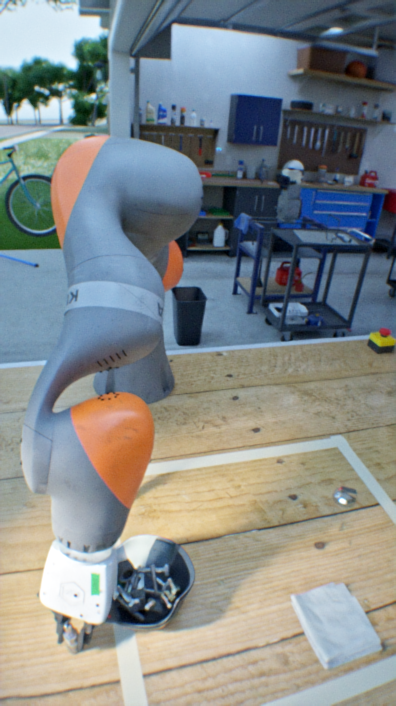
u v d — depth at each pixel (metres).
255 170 5.109
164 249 0.864
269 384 1.244
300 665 0.581
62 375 0.494
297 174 3.418
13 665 0.552
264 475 0.923
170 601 0.616
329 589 0.690
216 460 0.954
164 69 4.296
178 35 4.138
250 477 0.915
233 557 0.742
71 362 0.495
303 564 0.735
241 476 0.916
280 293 3.649
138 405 0.503
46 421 0.476
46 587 0.537
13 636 0.589
